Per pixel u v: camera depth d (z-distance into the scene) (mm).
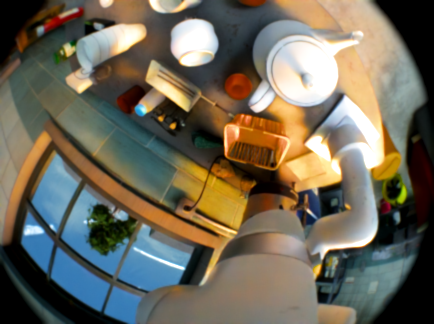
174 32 166
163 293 56
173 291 58
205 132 493
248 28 172
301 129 314
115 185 474
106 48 154
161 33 226
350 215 139
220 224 647
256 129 297
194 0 121
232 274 52
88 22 133
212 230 640
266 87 211
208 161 651
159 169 621
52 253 244
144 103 355
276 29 113
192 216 578
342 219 153
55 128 362
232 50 228
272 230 76
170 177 634
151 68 302
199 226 615
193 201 647
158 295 54
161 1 116
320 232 188
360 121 176
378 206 972
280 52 105
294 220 96
